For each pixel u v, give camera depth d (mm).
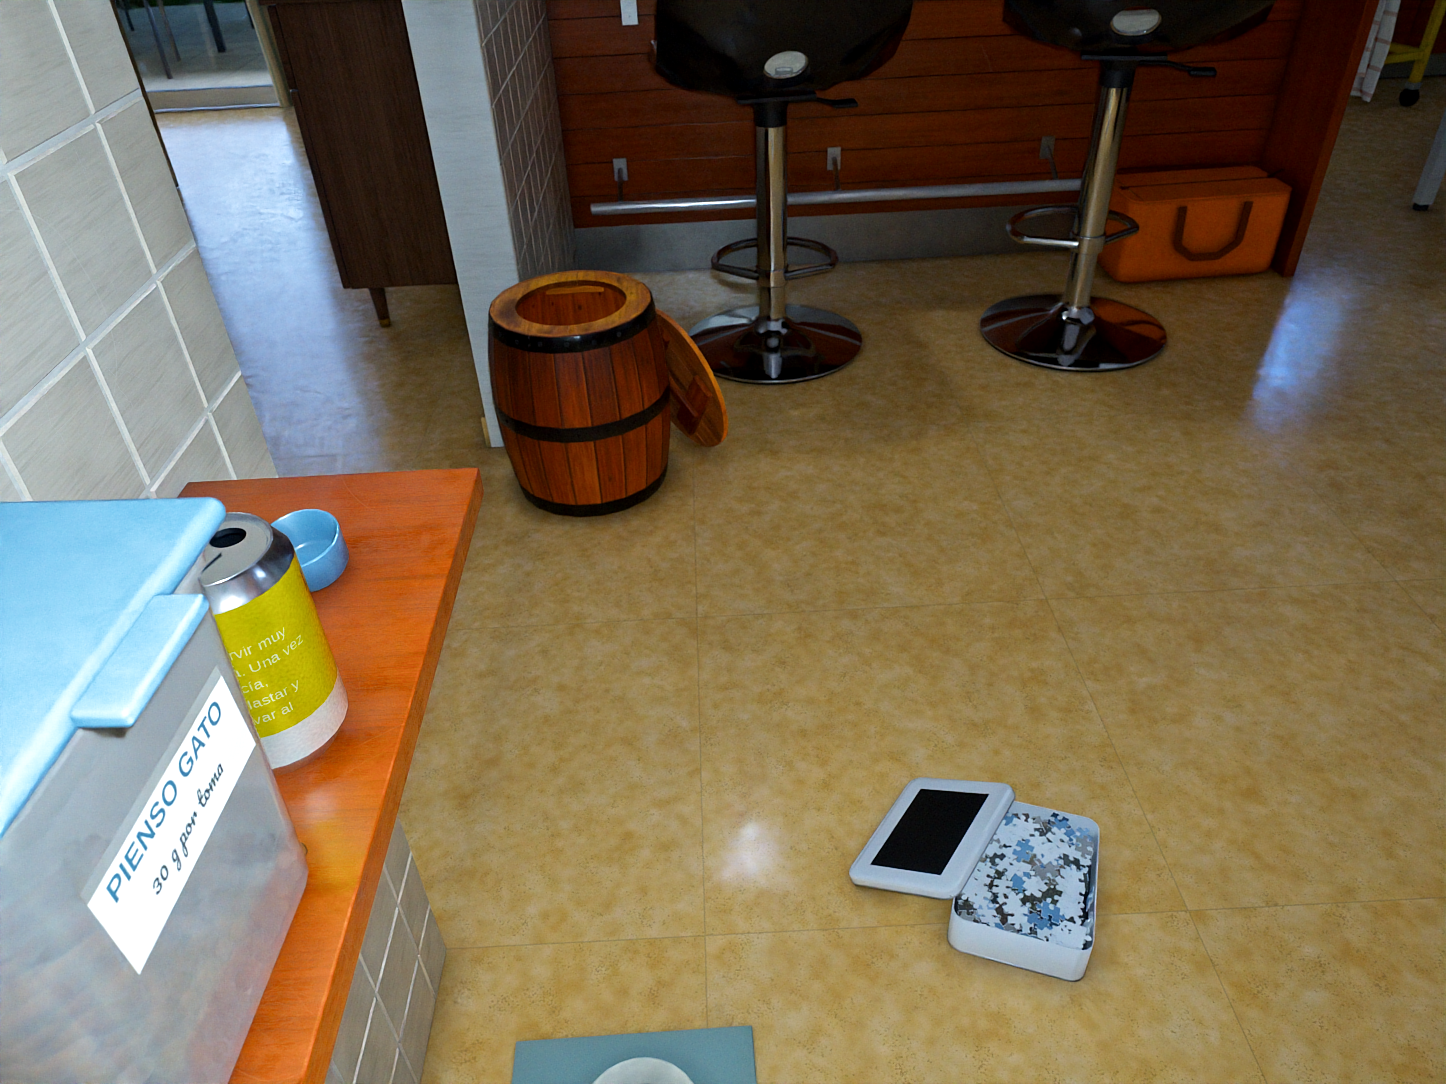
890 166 2827
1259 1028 1141
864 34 1999
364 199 2502
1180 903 1269
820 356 2455
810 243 2601
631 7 2566
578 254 2953
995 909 1218
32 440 538
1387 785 1400
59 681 272
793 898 1298
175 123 4641
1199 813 1376
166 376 674
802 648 1669
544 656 1680
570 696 1603
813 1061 1132
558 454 1890
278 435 2305
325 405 2411
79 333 586
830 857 1344
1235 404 2240
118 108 638
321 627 472
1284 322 2552
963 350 2502
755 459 2140
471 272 1988
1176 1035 1138
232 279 3078
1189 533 1874
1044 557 1835
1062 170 2848
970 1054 1131
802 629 1707
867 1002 1184
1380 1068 1101
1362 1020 1143
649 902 1302
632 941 1259
